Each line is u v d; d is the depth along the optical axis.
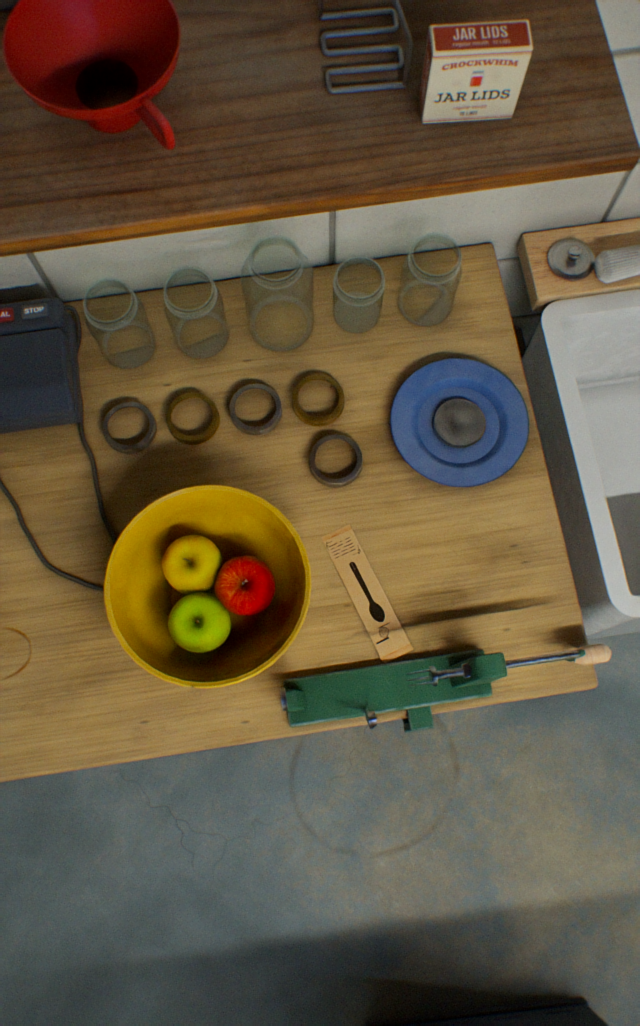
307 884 1.866
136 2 0.710
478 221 1.230
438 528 1.165
